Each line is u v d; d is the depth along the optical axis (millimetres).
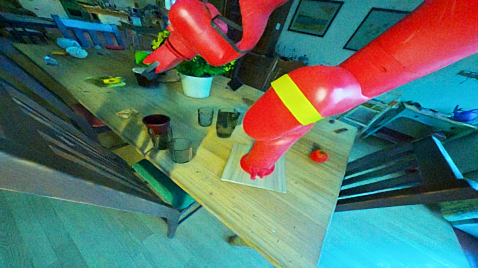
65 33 1240
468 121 1682
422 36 136
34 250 698
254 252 855
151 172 698
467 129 1660
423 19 131
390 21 1765
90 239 767
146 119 527
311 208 425
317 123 921
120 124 564
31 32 2982
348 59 197
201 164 480
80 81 783
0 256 663
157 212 398
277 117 217
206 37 275
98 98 683
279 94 188
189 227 896
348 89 170
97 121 916
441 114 1785
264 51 2516
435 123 1779
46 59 849
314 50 2357
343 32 2053
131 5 6884
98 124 905
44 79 1993
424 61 148
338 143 765
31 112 282
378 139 2454
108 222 840
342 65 201
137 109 669
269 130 245
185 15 246
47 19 2213
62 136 302
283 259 313
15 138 142
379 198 443
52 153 176
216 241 864
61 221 804
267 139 271
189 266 754
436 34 130
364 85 187
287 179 498
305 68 175
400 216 1260
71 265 681
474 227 1198
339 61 2256
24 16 2127
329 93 162
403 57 152
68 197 166
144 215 903
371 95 200
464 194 316
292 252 326
